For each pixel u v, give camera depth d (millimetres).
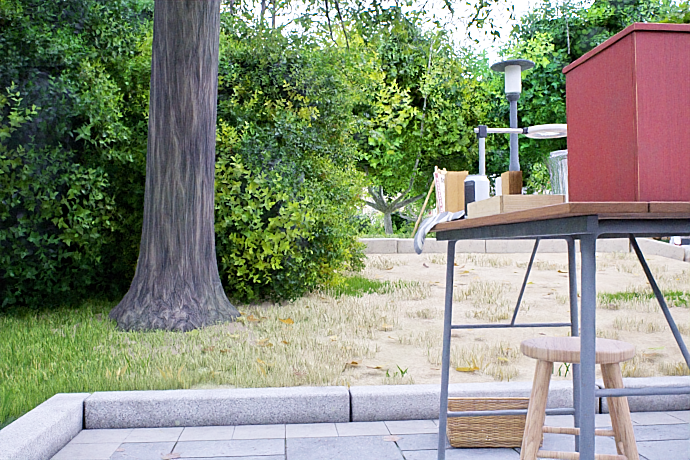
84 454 2327
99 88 4711
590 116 1279
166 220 4141
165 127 4130
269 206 4433
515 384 2901
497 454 2306
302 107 5210
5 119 4410
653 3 25691
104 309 4667
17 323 4110
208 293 4220
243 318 4254
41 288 4417
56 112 4297
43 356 3314
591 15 26984
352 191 6070
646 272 1335
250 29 5701
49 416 2398
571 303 2158
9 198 4098
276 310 4459
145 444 2455
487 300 4719
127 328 3957
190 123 4160
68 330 3906
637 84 1111
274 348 3372
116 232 5203
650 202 1056
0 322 4225
